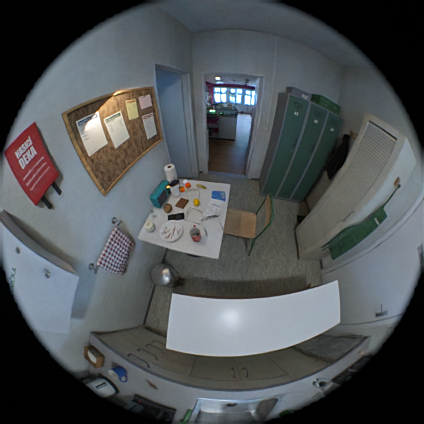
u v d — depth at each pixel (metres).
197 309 0.575
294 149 1.372
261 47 0.558
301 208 2.043
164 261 1.495
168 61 0.568
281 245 1.612
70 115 0.175
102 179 0.514
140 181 0.895
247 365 0.425
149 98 0.643
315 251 1.156
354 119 0.565
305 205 2.091
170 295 1.219
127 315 0.690
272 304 0.568
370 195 0.403
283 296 0.590
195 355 0.567
